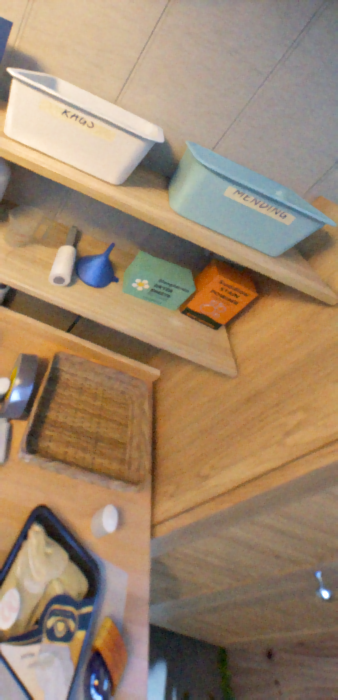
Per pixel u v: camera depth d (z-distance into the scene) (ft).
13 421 2.115
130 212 1.498
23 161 1.445
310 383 1.530
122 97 2.103
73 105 1.408
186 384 2.468
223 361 1.998
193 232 1.523
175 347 1.922
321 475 1.327
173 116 2.118
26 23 1.968
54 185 2.495
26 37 2.007
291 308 1.902
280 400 1.630
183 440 2.146
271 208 1.519
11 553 1.515
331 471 1.303
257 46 1.861
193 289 2.128
